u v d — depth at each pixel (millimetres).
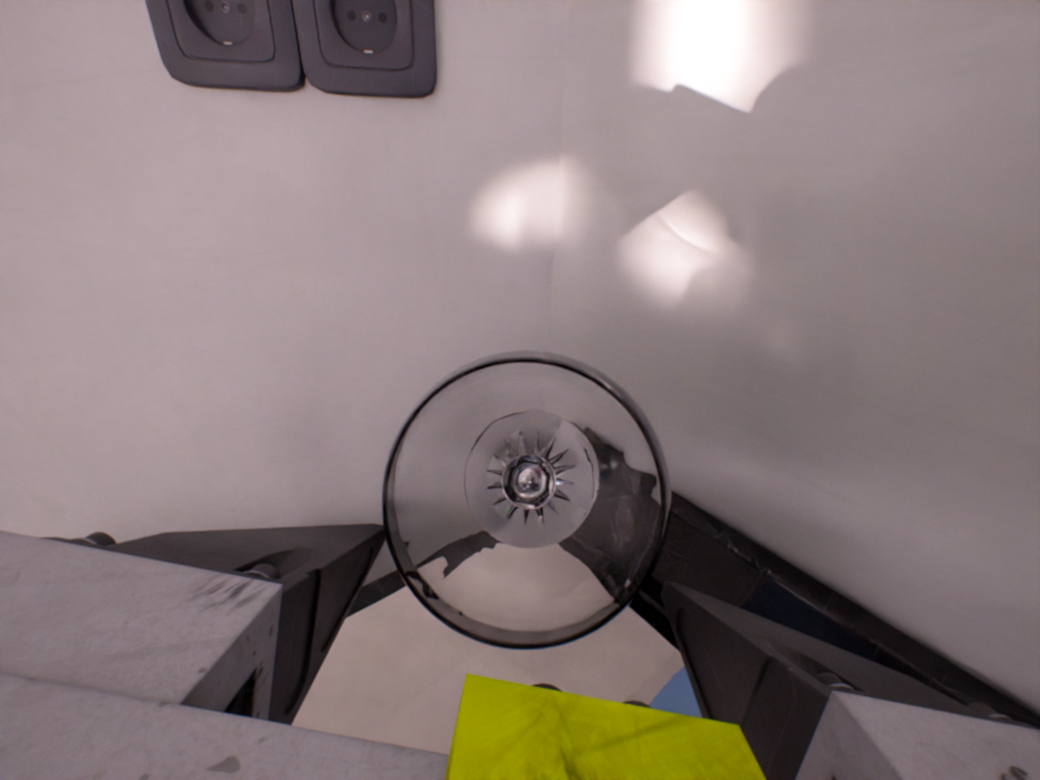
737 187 224
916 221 174
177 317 342
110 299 332
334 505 433
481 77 291
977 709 75
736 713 87
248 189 308
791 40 192
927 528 195
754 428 248
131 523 422
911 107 167
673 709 249
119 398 366
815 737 68
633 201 275
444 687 258
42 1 257
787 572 238
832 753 64
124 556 63
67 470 392
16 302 327
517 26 281
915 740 60
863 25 172
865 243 188
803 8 186
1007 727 67
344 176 309
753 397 244
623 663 274
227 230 318
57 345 343
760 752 80
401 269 340
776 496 247
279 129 294
